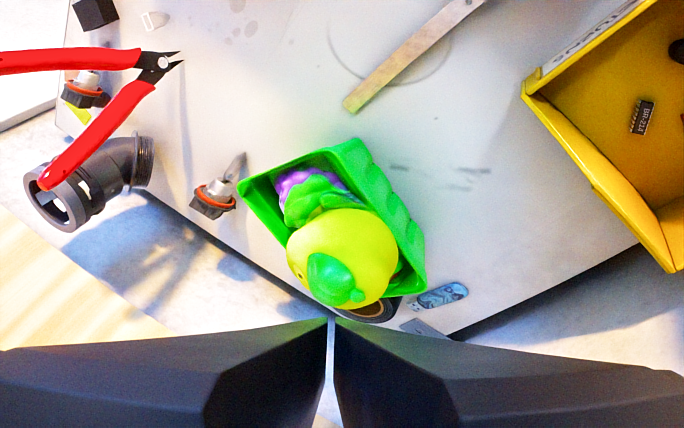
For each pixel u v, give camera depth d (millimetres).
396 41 197
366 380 62
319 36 207
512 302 297
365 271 179
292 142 264
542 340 272
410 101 219
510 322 322
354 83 222
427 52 196
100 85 266
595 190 157
